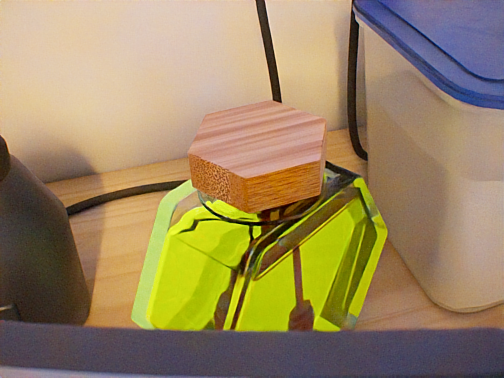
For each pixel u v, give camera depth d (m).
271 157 0.256
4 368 0.052
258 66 0.480
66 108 0.460
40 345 0.056
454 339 0.056
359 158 0.486
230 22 0.456
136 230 0.431
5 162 0.312
